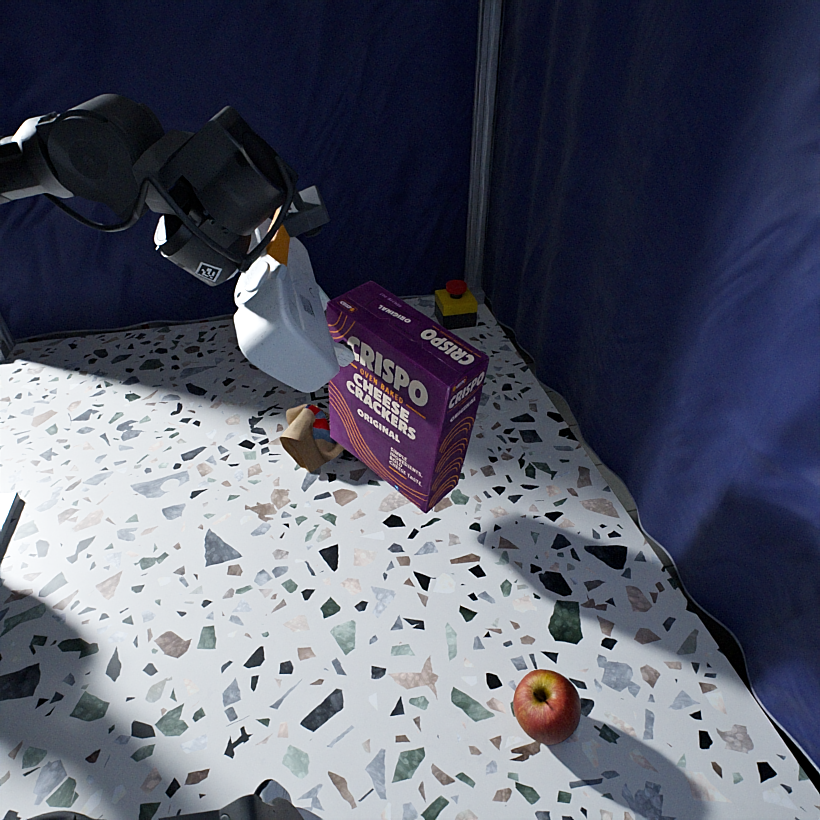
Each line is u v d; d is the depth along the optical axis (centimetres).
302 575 67.7
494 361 102.8
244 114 94.5
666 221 60.4
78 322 110.5
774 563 53.9
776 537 52.9
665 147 58.4
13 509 75.3
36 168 40.3
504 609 64.0
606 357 75.8
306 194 47.2
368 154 103.3
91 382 98.5
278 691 57.1
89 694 57.0
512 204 99.0
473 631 62.0
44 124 39.5
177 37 86.6
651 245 63.4
